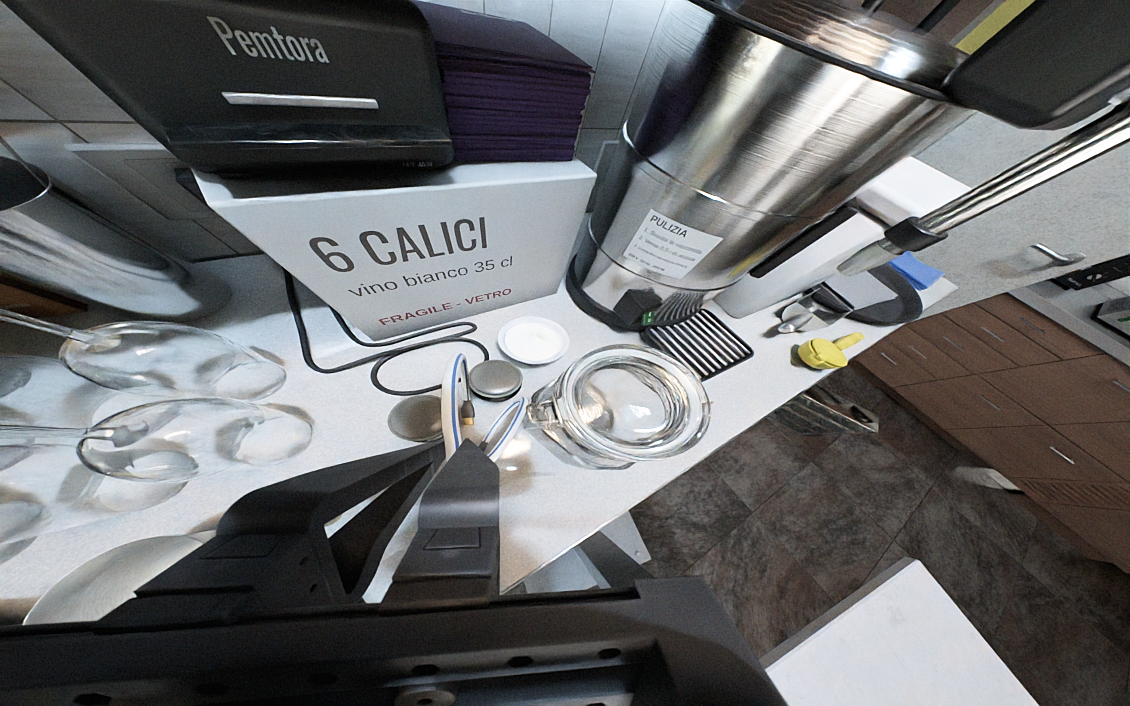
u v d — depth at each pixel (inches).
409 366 12.18
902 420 69.26
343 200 6.42
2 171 7.76
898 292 23.79
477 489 2.60
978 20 19.72
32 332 10.06
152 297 9.81
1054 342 47.45
